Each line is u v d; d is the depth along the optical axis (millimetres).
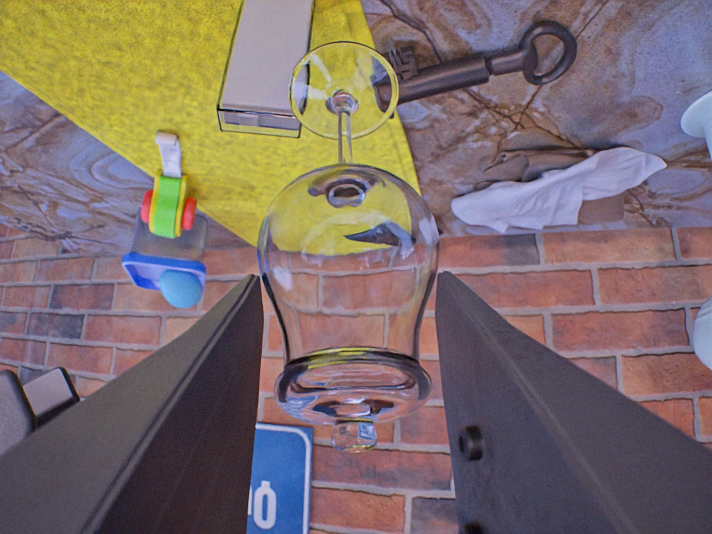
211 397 59
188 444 51
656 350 575
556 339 625
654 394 557
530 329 640
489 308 71
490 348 59
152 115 345
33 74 277
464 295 76
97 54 265
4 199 525
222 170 446
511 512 50
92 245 739
